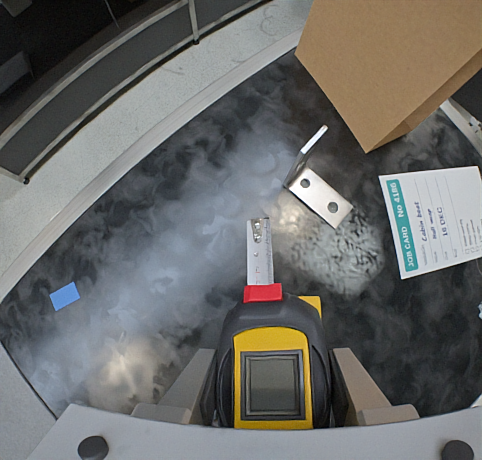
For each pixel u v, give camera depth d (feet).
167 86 4.172
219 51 4.293
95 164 3.961
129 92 4.151
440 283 1.116
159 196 1.148
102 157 3.979
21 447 0.945
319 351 0.305
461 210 1.164
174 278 1.102
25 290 1.077
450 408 1.027
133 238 1.121
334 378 0.292
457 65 0.594
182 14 3.521
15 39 3.184
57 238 1.116
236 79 1.238
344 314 1.092
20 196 3.871
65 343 1.049
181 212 1.140
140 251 1.114
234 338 0.331
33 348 1.040
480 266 1.131
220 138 1.190
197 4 3.526
